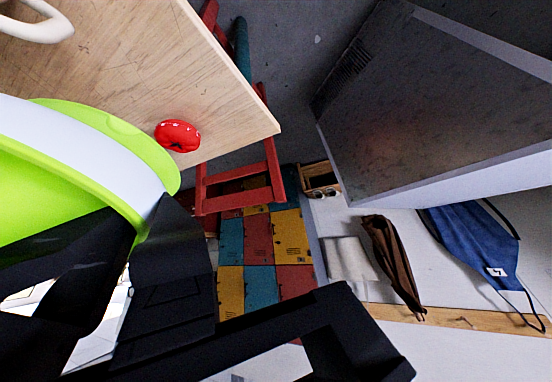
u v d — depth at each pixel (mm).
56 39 109
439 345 916
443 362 886
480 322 875
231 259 1403
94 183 59
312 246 1221
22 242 51
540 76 249
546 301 823
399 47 458
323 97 843
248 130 280
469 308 923
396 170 434
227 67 180
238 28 483
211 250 1991
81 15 133
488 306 897
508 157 270
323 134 751
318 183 1851
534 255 899
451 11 583
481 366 829
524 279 881
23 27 96
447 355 889
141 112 228
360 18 584
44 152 52
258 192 532
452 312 933
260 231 1390
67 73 174
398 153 433
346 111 627
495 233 951
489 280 891
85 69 171
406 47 440
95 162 64
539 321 778
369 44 554
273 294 1122
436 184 369
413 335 974
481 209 1019
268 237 1330
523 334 803
